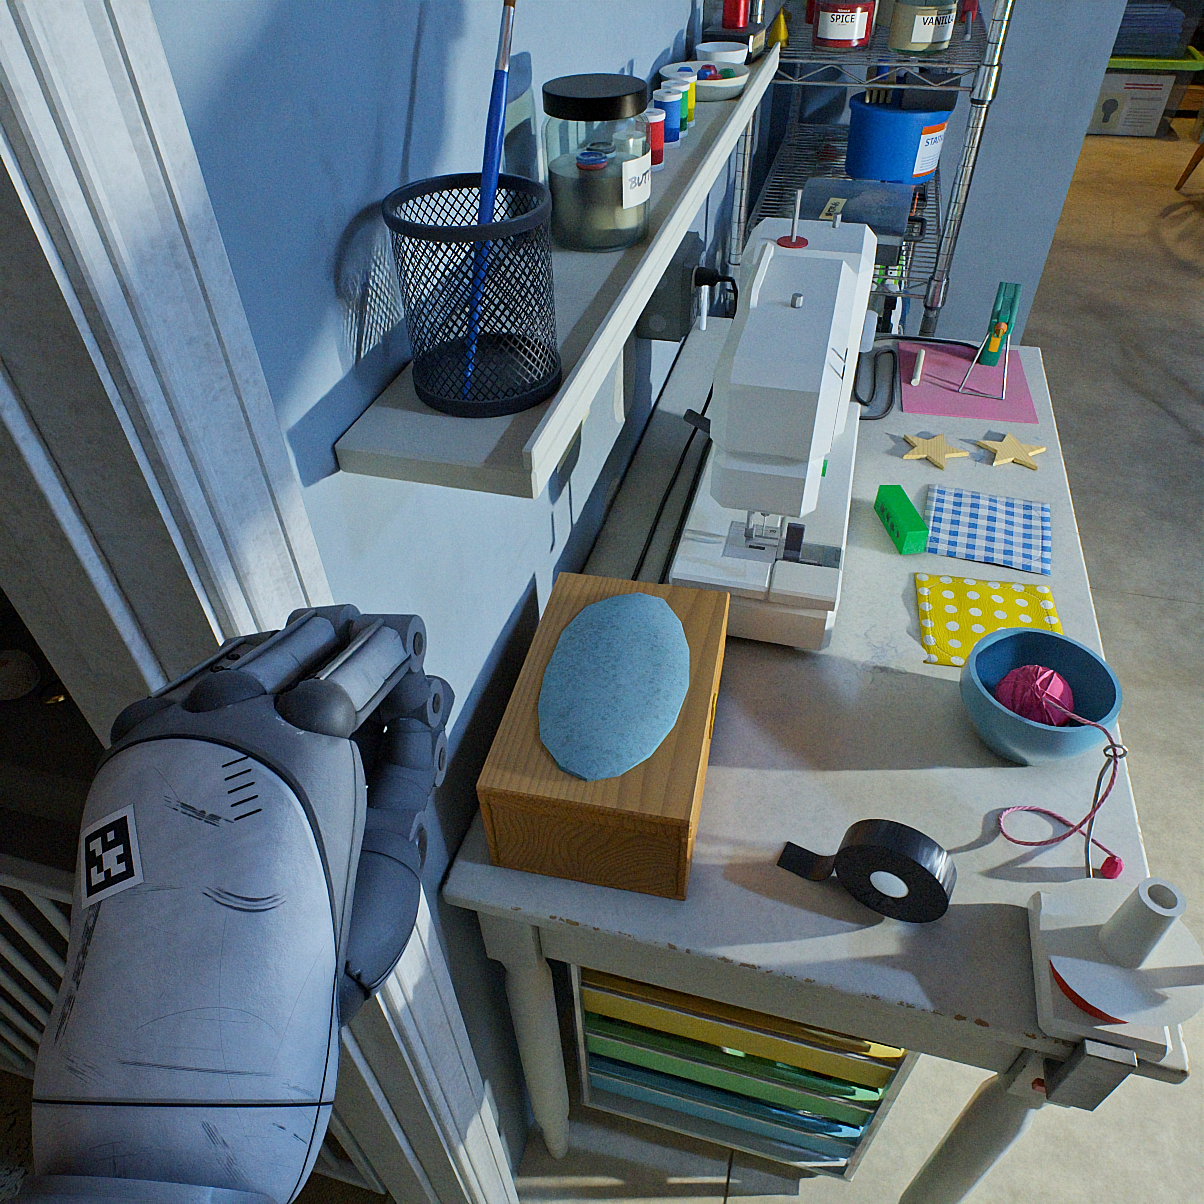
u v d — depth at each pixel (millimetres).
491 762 657
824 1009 722
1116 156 4545
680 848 639
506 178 451
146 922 188
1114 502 2317
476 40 532
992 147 2036
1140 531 2223
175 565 356
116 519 346
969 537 1014
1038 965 626
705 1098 1104
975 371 1310
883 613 926
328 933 194
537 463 424
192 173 300
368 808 255
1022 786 760
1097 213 3928
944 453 1140
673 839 632
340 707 208
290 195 382
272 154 366
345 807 201
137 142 281
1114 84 4670
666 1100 1175
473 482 437
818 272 848
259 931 186
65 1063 184
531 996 852
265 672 222
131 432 316
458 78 517
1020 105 1970
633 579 967
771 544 869
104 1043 182
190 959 184
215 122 332
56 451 329
